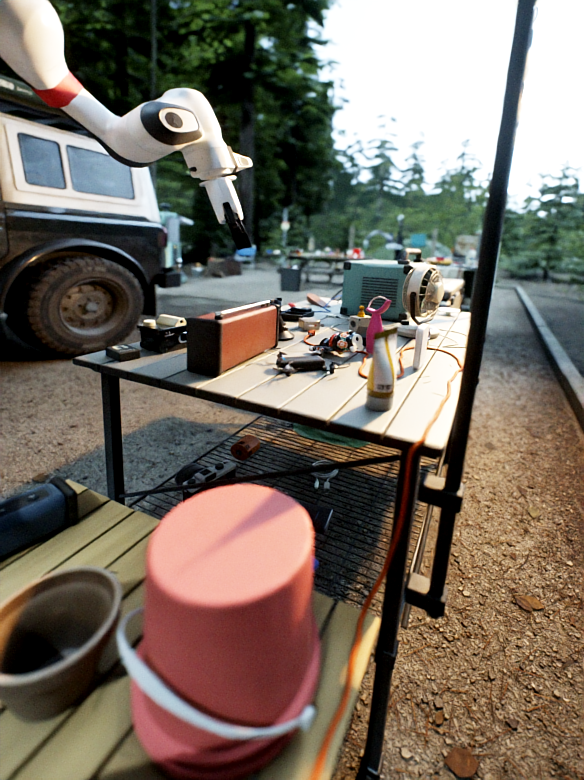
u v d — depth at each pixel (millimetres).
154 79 10894
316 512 792
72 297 2469
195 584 300
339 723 348
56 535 551
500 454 1547
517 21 364
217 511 382
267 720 314
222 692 294
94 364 662
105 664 388
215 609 283
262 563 322
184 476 839
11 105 2208
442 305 1556
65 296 2448
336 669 393
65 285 2346
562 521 1172
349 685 375
